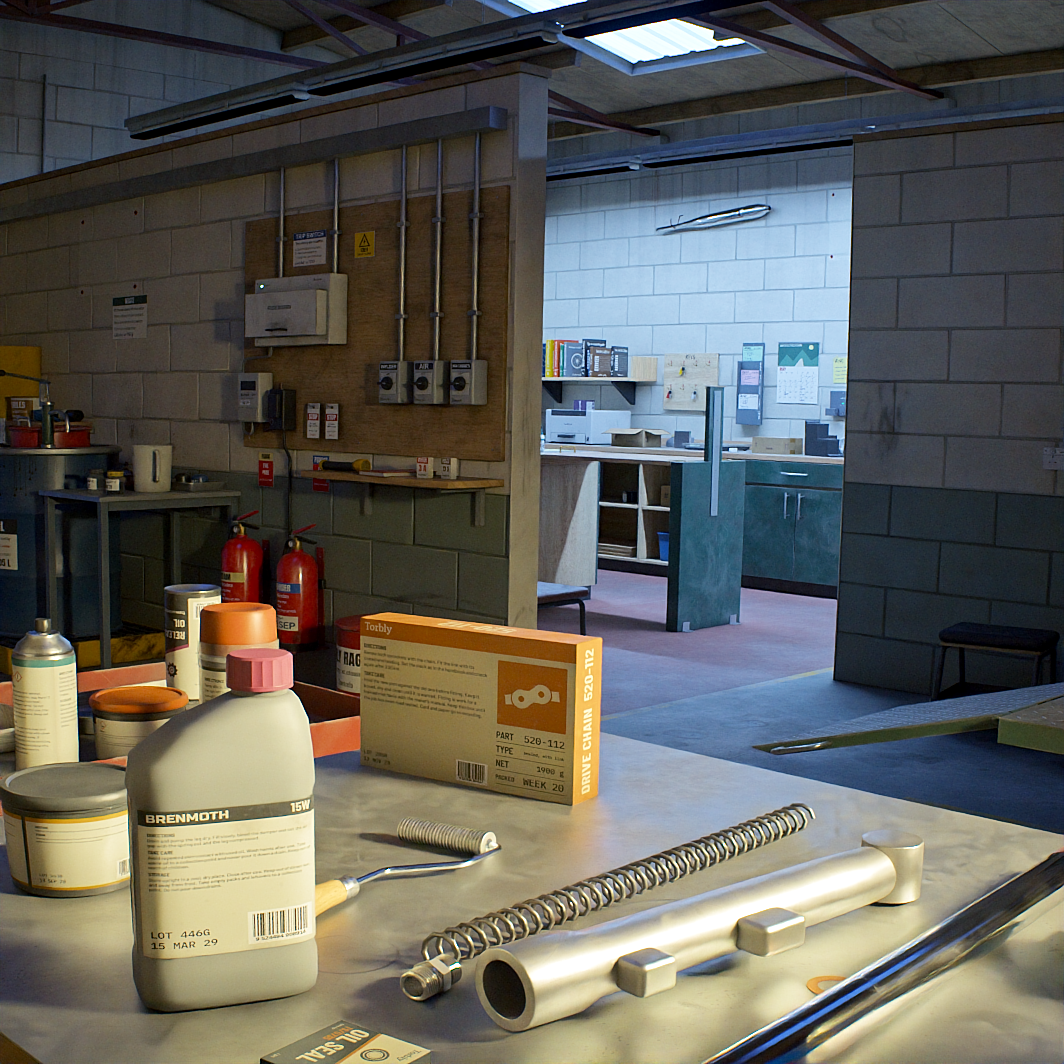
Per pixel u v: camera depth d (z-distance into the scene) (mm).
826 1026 741
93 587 5918
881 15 7170
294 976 827
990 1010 820
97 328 6452
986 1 6784
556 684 1246
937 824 1200
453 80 4658
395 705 1346
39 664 1443
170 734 796
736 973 880
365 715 1367
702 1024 805
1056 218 5001
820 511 8205
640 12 4950
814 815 1175
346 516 5240
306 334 5083
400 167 4893
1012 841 1151
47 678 1447
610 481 10040
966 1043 776
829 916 945
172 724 806
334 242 5111
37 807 970
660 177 9531
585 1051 769
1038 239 5058
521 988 821
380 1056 723
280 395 5336
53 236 6698
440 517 4878
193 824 791
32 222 6849
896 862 992
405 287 4889
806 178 8725
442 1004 828
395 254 4913
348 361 5136
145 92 8007
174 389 6011
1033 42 7192
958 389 5339
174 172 5763
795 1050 715
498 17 7947
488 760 1294
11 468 5753
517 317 4560
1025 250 5098
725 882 1052
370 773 1346
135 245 6166
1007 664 5281
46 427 5762
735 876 1066
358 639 4690
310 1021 800
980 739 4809
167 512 6119
